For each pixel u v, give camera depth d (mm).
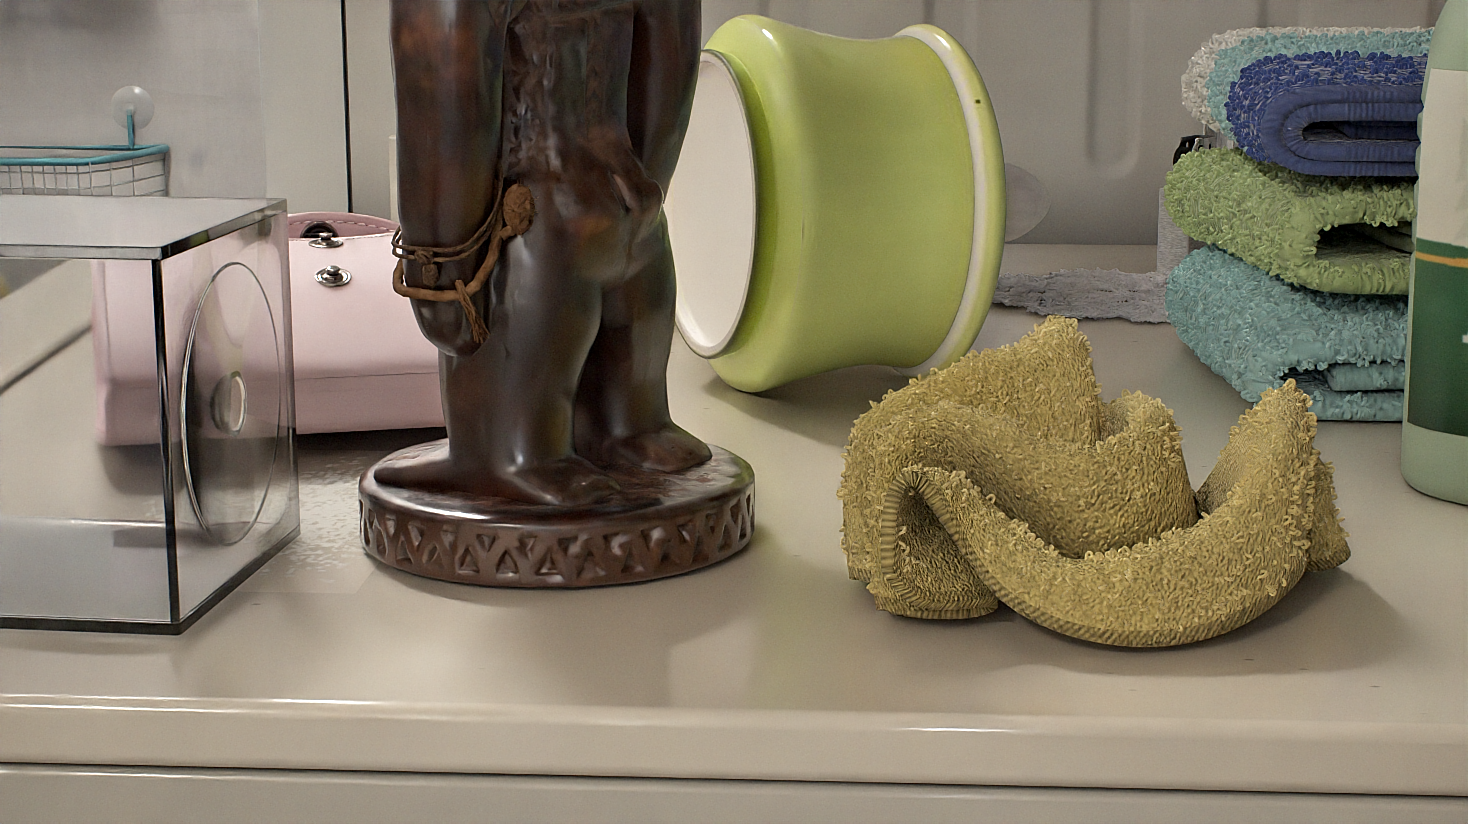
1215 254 721
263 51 1009
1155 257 947
